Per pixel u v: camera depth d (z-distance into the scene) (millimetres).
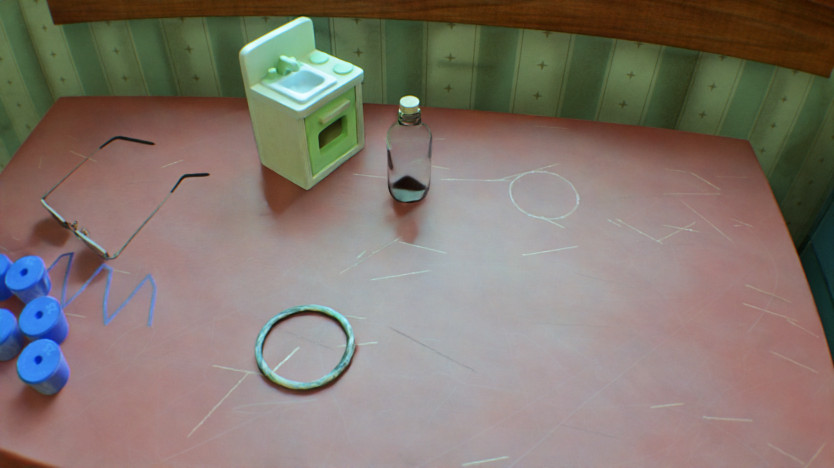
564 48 691
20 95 810
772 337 447
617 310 469
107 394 409
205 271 492
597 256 508
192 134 620
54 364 394
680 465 376
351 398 416
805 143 737
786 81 672
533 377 428
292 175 559
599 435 395
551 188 566
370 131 622
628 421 402
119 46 739
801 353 435
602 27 643
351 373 430
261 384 421
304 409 409
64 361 409
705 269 499
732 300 475
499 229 529
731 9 598
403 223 533
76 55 752
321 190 561
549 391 420
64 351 432
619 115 752
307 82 532
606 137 623
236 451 385
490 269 498
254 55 498
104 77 779
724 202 558
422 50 715
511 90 744
